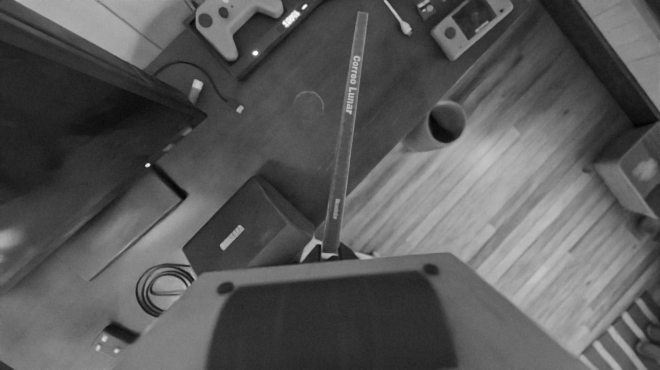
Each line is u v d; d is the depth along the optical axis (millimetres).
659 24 813
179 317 73
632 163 1272
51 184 238
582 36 1201
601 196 1345
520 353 54
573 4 1133
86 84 180
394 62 441
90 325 414
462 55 455
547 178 1299
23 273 337
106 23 342
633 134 1256
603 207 1352
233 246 349
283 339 52
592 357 1406
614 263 1387
